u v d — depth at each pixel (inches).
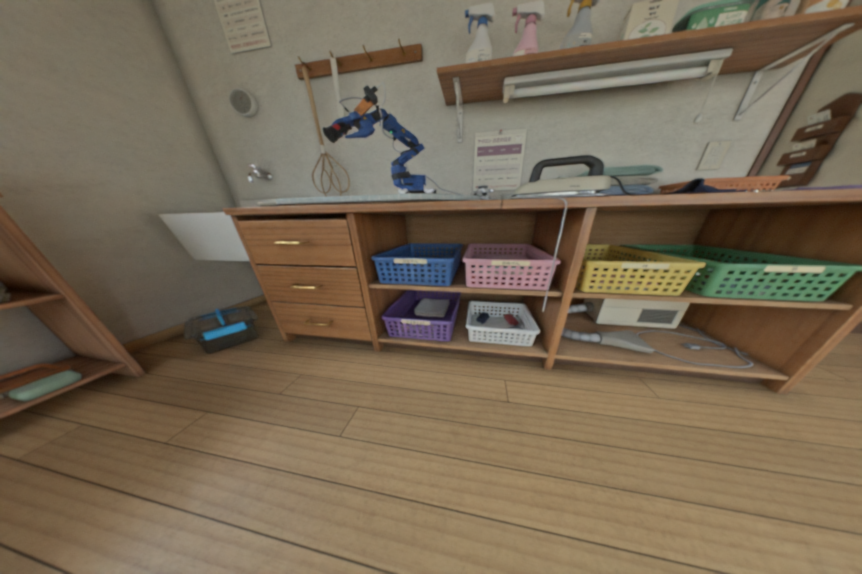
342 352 33.97
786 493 16.01
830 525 14.33
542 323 31.36
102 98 30.89
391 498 16.07
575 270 22.97
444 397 25.10
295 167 42.45
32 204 26.45
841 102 48.51
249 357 33.08
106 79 31.13
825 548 13.35
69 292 23.83
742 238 28.93
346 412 23.33
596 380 27.35
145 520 15.08
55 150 27.69
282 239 27.85
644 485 16.61
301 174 42.84
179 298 40.09
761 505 15.37
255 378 28.62
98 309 31.50
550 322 28.14
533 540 13.87
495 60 24.80
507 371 29.20
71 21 28.29
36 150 26.51
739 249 29.20
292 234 27.25
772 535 13.93
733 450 18.98
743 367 25.37
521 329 31.84
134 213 34.32
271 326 42.77
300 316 33.46
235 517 15.17
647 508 15.30
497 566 12.86
